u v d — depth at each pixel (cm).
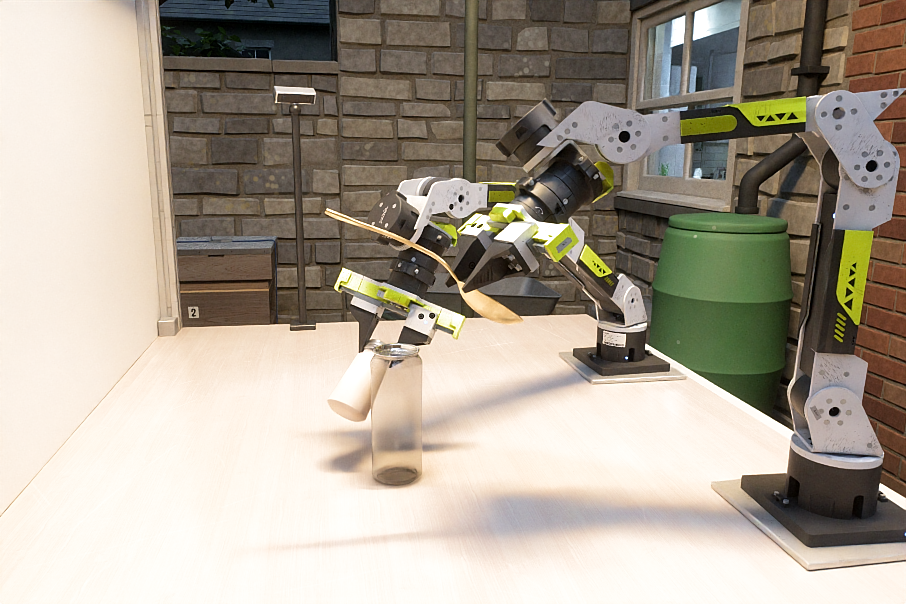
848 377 76.5
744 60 300.9
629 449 101.7
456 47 399.6
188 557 73.8
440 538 77.8
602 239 439.3
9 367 85.0
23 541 76.5
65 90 106.6
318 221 407.1
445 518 82.1
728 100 333.1
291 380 130.7
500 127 412.1
